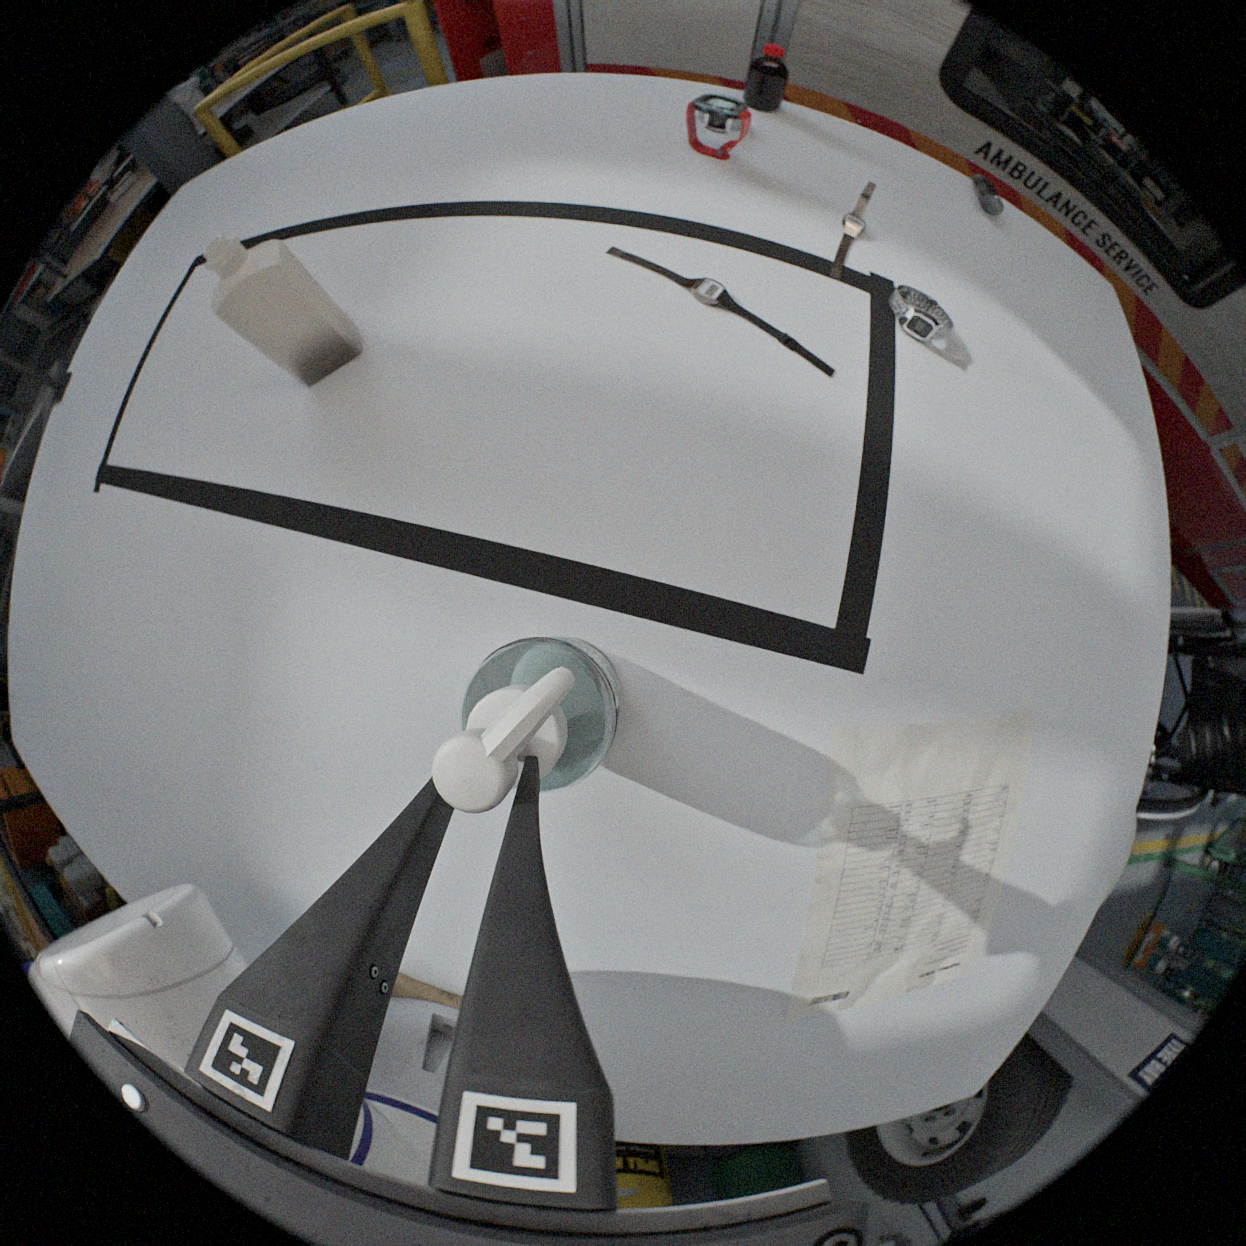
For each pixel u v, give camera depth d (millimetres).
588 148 339
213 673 321
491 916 82
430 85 431
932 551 326
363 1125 125
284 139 349
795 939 315
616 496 326
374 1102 174
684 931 316
